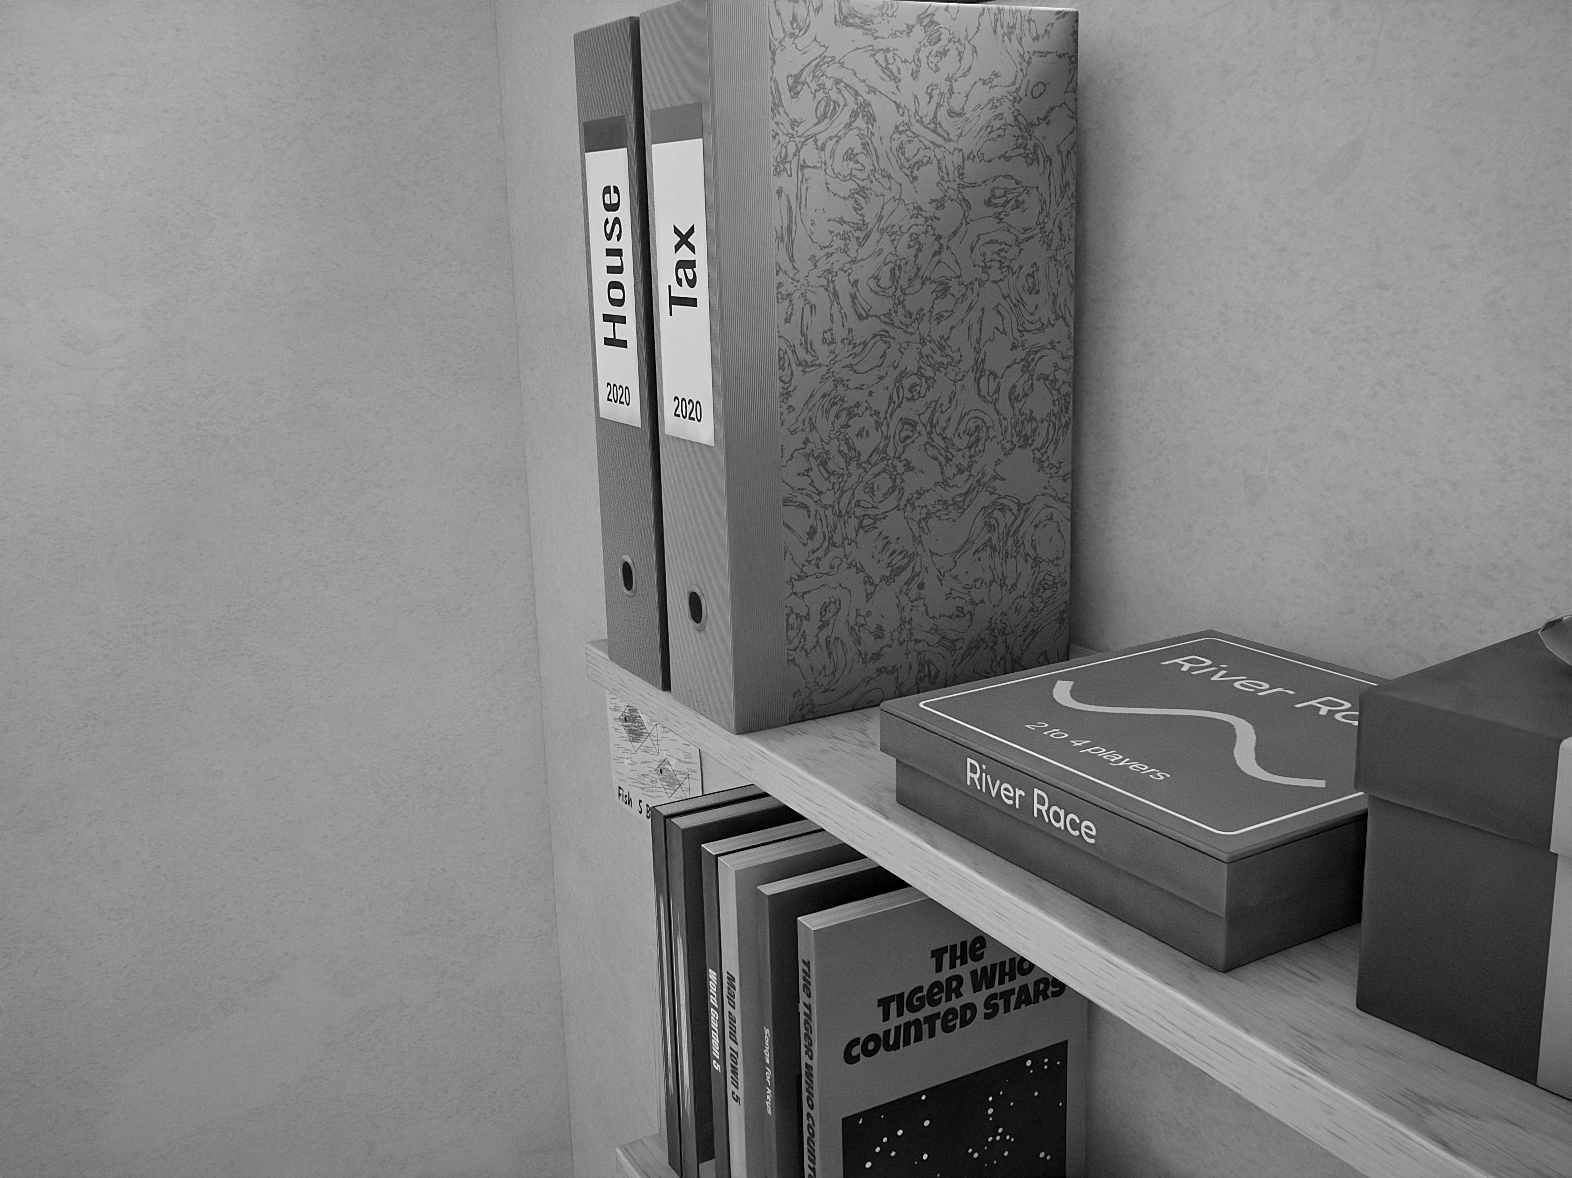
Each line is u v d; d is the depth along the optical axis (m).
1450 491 0.639
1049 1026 0.828
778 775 0.699
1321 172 0.674
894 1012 0.773
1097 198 0.803
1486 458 0.622
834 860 0.839
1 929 1.473
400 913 1.667
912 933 0.769
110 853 1.508
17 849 1.466
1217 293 0.738
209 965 1.577
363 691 1.601
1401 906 0.448
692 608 0.748
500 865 1.714
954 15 0.710
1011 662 0.799
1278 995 0.476
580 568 1.540
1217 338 0.742
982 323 0.750
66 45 1.360
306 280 1.496
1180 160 0.747
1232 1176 0.815
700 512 0.726
